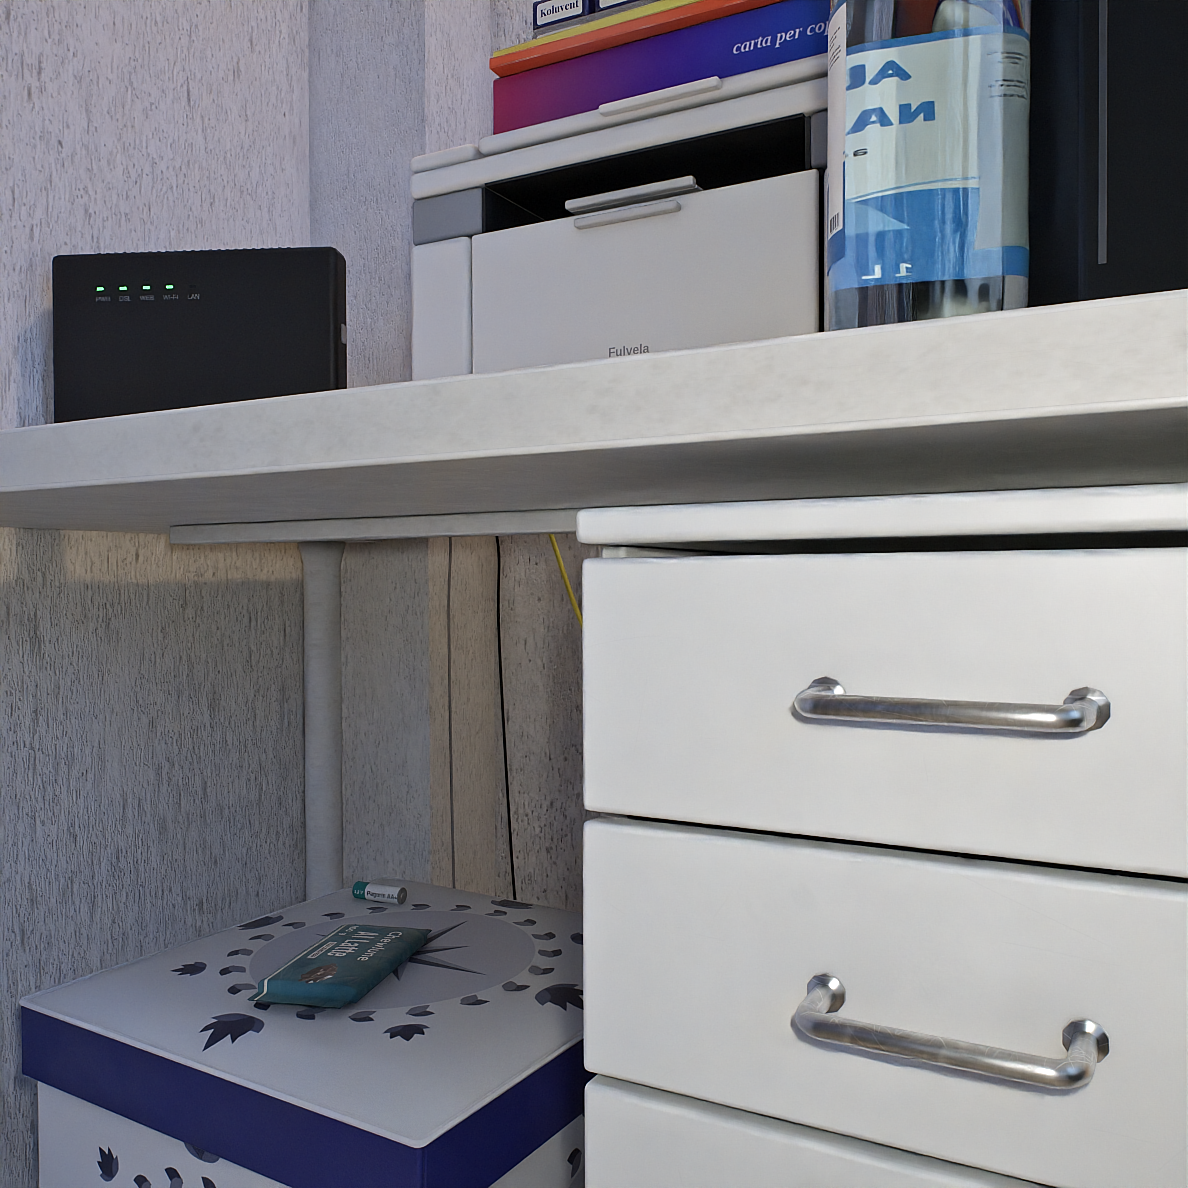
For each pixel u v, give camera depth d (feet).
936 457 1.421
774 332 2.286
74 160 3.332
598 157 2.500
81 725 3.358
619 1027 1.349
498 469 1.549
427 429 1.437
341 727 3.889
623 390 1.294
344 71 4.129
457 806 4.135
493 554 4.343
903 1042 1.072
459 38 4.127
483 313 2.647
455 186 2.690
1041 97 1.533
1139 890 1.066
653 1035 1.326
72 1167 2.425
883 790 1.184
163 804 3.632
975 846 1.138
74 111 3.331
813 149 2.253
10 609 3.158
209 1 3.795
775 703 1.243
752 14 2.377
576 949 2.706
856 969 1.202
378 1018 2.275
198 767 3.763
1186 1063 1.046
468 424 1.405
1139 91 1.459
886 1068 1.187
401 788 4.048
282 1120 2.020
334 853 3.847
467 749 4.192
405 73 3.986
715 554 1.672
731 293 2.332
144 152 3.555
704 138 2.375
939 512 1.144
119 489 1.850
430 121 3.969
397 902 3.072
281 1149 2.023
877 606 1.184
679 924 1.306
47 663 3.259
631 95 2.522
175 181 3.664
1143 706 1.059
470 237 2.703
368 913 3.009
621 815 1.407
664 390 1.268
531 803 4.276
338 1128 1.943
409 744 4.026
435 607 4.007
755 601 1.253
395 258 4.022
